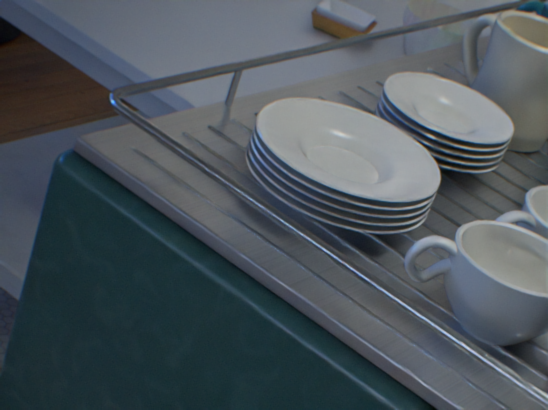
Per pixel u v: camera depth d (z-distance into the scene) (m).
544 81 1.271
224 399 1.039
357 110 1.152
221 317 1.020
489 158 1.212
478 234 1.032
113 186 1.057
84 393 1.123
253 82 2.738
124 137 1.094
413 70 1.394
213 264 1.018
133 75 2.636
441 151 1.210
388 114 1.202
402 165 1.108
